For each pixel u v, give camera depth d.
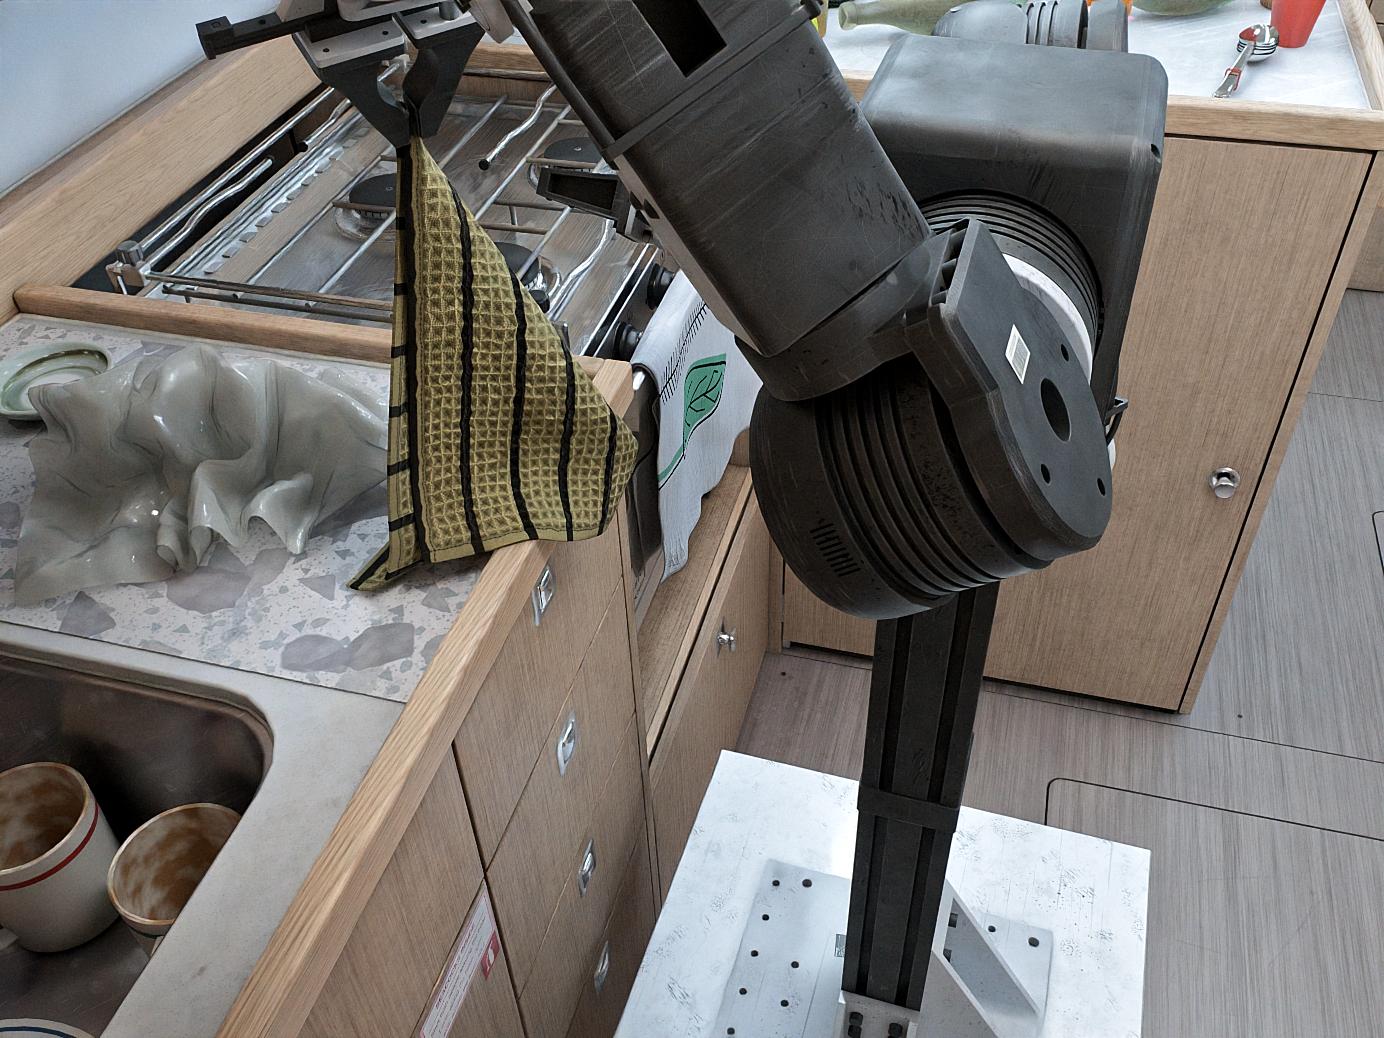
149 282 1.071
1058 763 1.765
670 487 1.057
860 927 0.873
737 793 1.171
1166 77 0.509
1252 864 1.634
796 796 1.166
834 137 0.352
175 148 1.192
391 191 1.231
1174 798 1.715
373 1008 0.686
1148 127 0.462
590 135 0.371
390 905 0.686
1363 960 1.529
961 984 0.886
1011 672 1.827
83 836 0.749
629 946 1.295
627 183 0.382
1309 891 1.602
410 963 0.727
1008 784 1.740
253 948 0.592
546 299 0.970
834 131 0.351
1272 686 1.860
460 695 0.698
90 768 0.797
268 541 0.809
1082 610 1.712
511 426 0.769
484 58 1.409
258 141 1.484
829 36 1.453
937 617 0.656
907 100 0.484
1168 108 1.246
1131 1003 1.006
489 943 0.858
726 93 0.337
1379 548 2.079
